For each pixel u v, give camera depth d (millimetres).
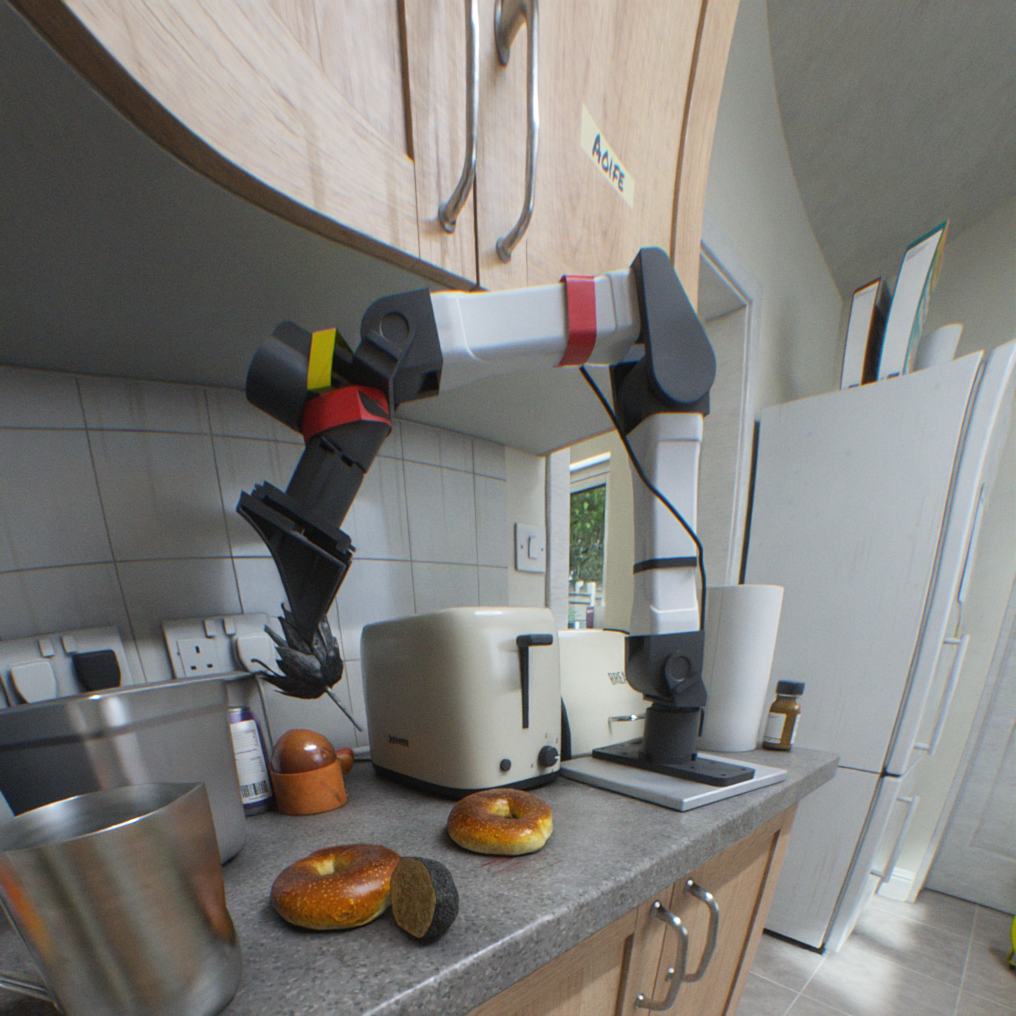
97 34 202
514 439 739
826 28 772
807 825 1538
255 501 345
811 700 1392
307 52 246
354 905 278
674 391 341
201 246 284
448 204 311
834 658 1298
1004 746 1631
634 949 486
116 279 299
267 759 511
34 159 232
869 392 958
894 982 1498
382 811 498
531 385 561
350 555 426
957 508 936
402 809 500
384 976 246
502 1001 360
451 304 305
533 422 675
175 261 293
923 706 1171
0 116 221
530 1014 410
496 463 765
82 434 426
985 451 854
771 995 1501
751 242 932
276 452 560
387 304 300
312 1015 222
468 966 256
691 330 317
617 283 305
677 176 442
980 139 933
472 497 763
